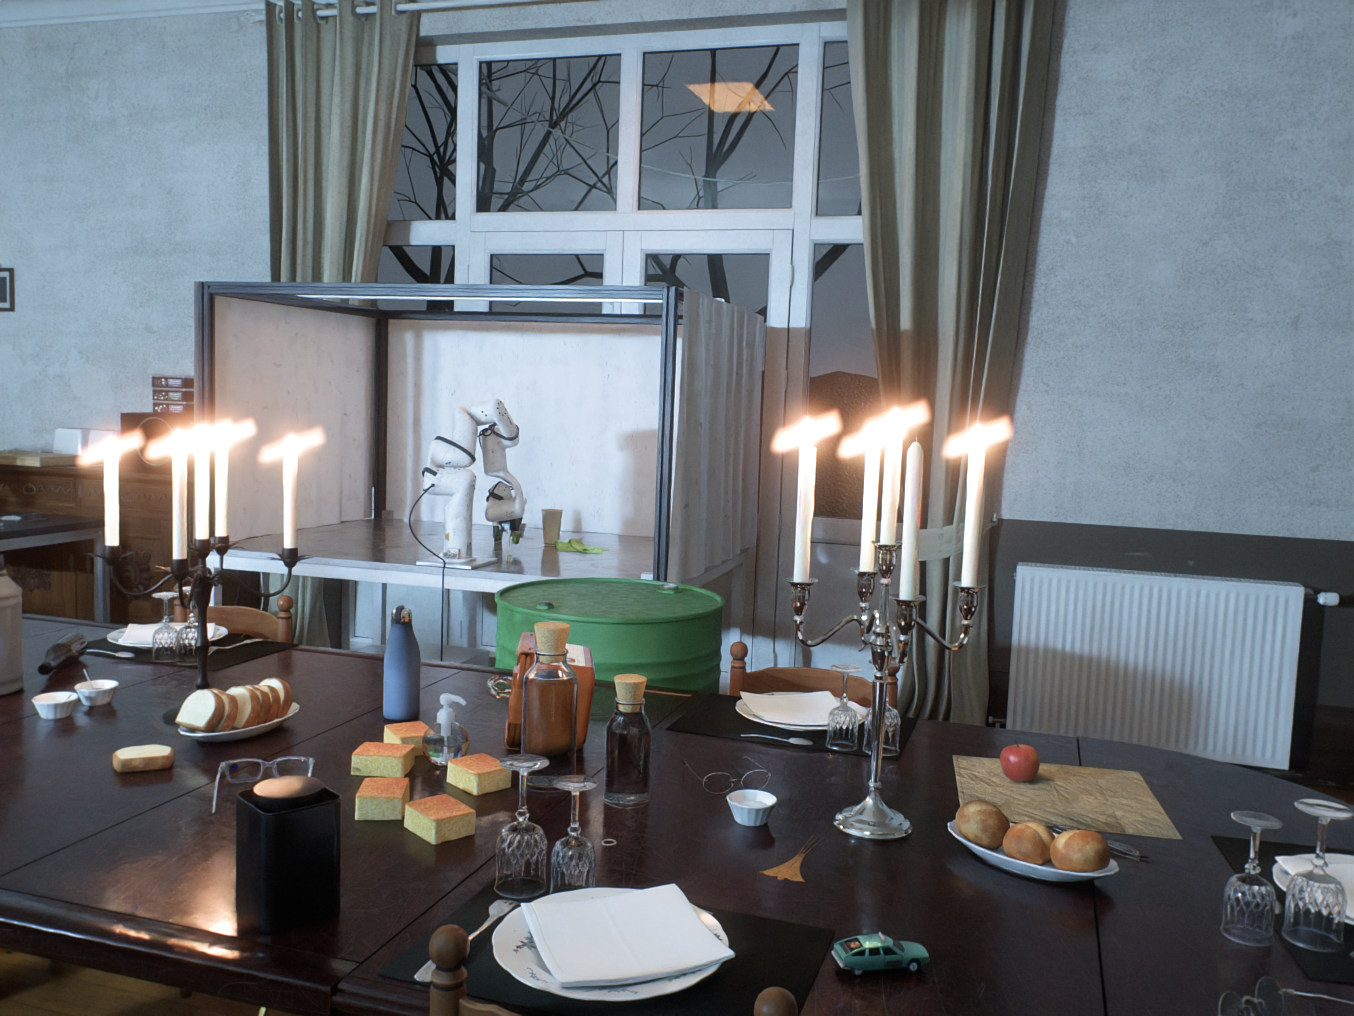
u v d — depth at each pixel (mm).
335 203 5328
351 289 3847
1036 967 1337
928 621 4650
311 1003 1240
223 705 2038
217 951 1303
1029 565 4668
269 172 5410
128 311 5979
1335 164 4275
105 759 1941
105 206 5971
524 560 4061
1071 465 4638
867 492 1829
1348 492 4347
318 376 4763
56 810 1706
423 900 1451
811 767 2037
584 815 1763
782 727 2266
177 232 5849
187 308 5867
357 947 1323
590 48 5268
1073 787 1980
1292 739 4461
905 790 1934
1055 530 4676
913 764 2076
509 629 2803
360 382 5061
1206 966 1356
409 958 1297
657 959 1279
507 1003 1214
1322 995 1299
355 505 5088
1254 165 4356
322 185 5480
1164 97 4430
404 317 5074
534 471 5035
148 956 1303
